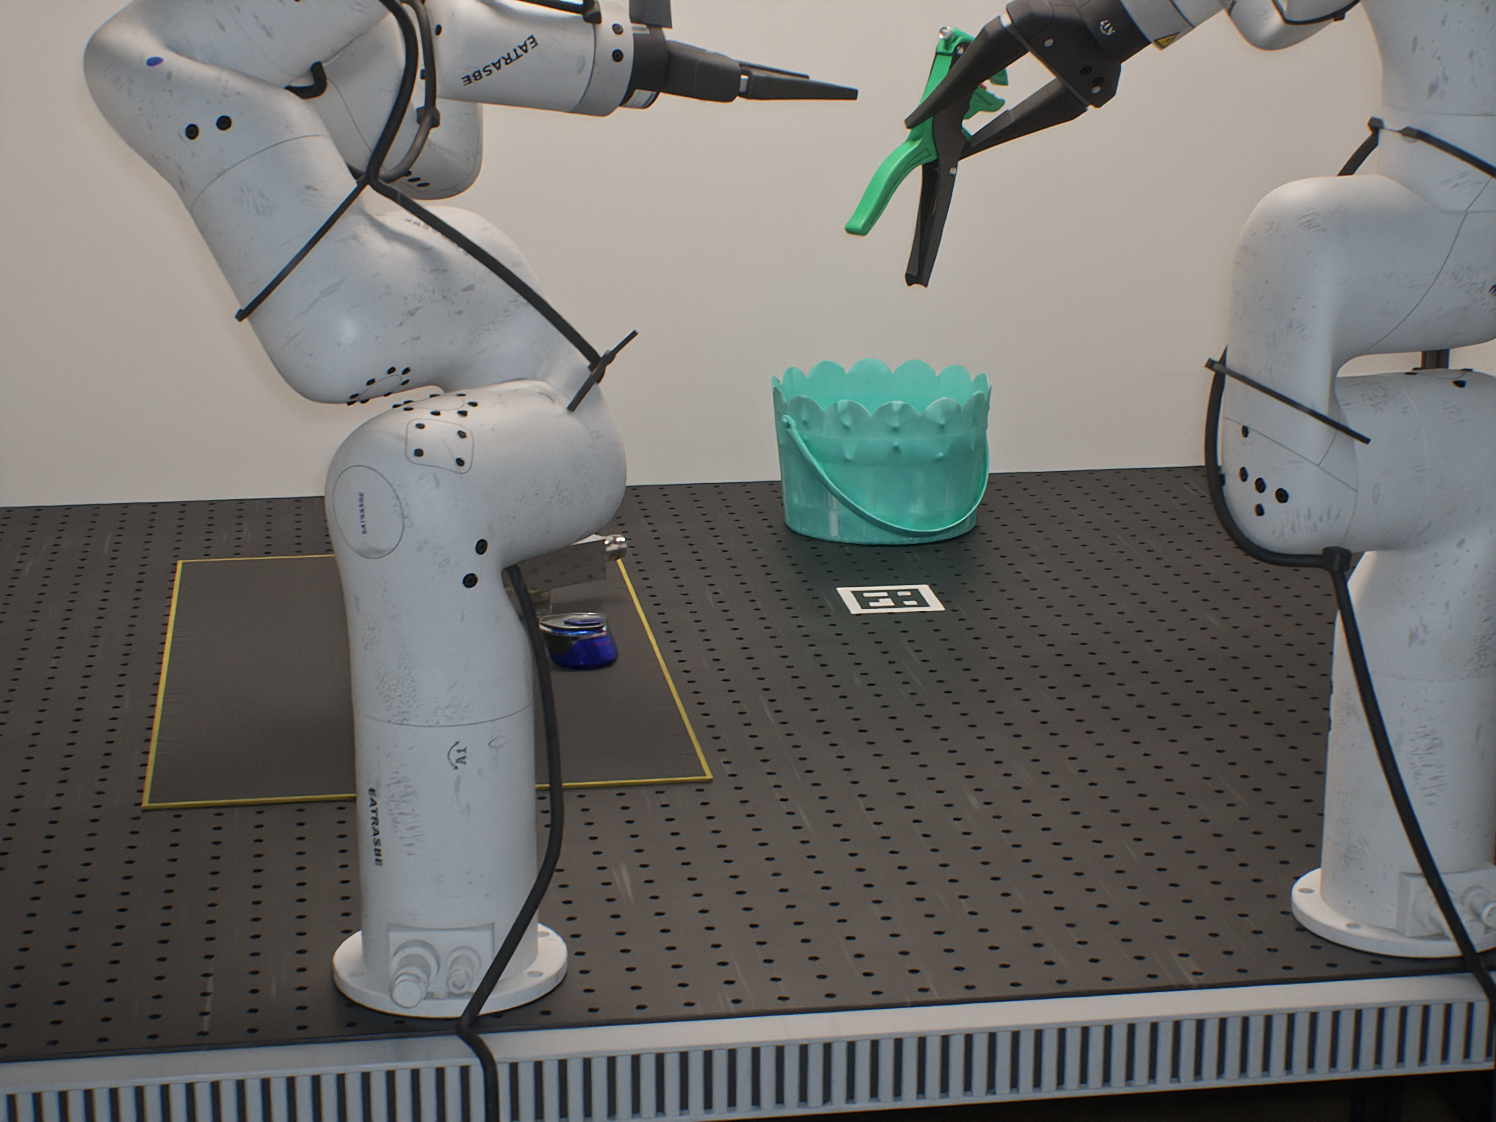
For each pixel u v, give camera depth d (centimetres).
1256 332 150.9
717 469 265.7
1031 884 169.2
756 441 265.5
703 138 257.6
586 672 208.7
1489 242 149.7
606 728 196.3
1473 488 153.2
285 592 229.2
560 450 150.5
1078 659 212.6
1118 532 248.6
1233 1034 153.0
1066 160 263.0
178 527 250.0
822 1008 152.3
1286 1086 310.8
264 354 256.7
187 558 240.0
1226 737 195.3
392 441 144.7
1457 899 158.0
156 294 253.9
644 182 257.8
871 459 241.7
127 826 178.4
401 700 148.0
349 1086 146.3
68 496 257.3
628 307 260.5
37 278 252.0
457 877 150.4
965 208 262.8
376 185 150.3
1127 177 264.3
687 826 178.5
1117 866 172.0
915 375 257.4
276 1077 145.5
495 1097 144.1
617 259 259.2
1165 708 201.4
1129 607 226.0
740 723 198.1
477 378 156.2
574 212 257.5
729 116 257.4
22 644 216.1
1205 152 264.8
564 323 153.7
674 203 258.7
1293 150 266.0
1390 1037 154.5
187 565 237.1
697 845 175.3
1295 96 264.7
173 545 244.1
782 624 221.4
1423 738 156.8
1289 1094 308.9
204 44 154.8
